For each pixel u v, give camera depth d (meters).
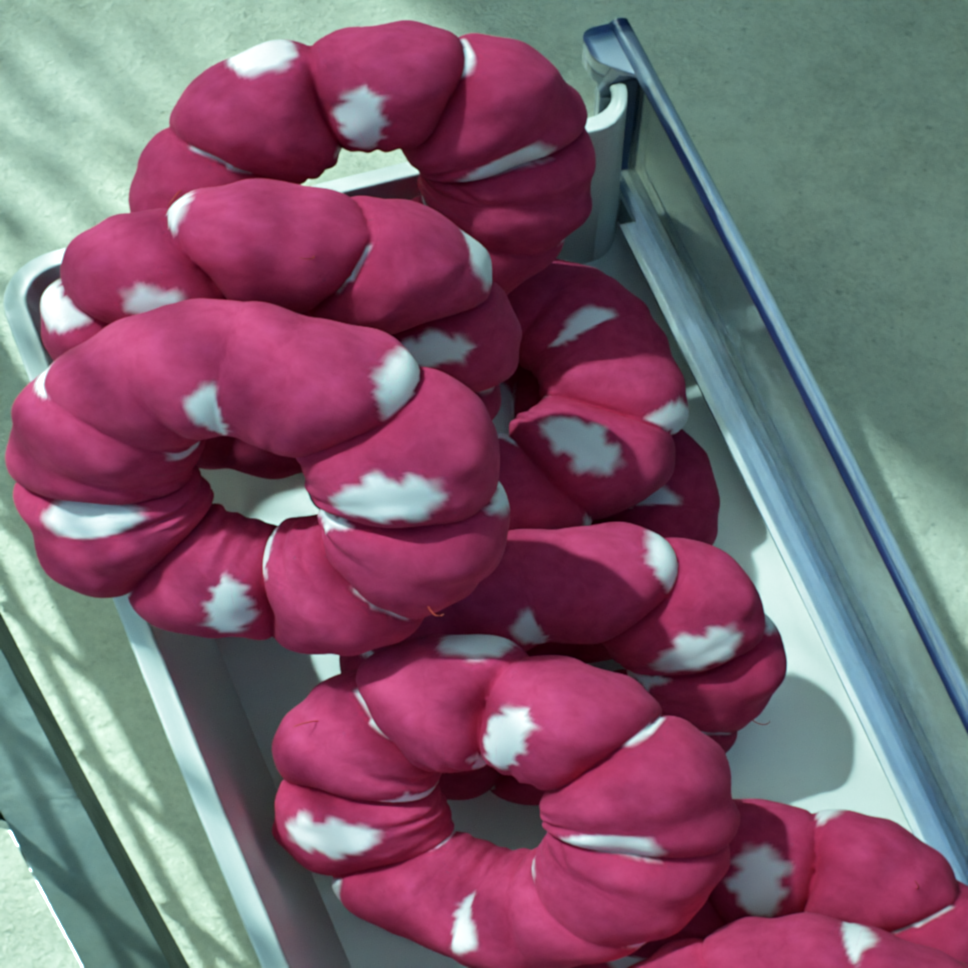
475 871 0.540
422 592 0.489
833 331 0.679
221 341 0.461
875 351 0.677
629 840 0.508
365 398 0.461
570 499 0.582
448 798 0.592
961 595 0.652
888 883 0.544
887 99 0.704
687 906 0.520
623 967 0.563
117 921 0.505
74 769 0.534
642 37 0.713
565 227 0.552
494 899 0.532
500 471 0.577
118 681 0.650
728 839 0.514
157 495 0.493
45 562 0.509
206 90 0.509
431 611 0.492
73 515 0.497
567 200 0.548
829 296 0.683
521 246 0.552
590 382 0.589
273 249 0.483
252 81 0.505
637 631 0.561
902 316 0.680
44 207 0.699
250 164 0.515
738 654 0.566
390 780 0.528
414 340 0.514
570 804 0.511
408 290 0.492
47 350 0.523
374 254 0.490
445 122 0.524
